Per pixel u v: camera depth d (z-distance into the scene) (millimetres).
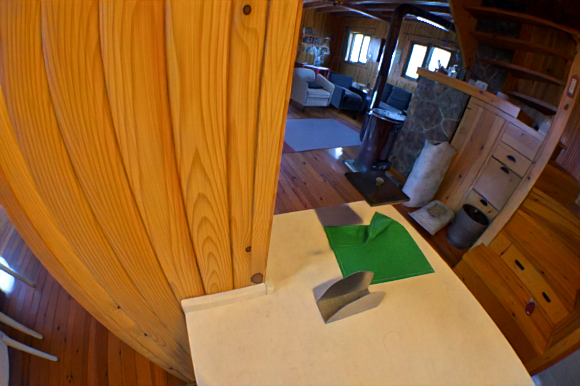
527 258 1266
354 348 369
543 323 977
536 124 1695
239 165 252
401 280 502
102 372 817
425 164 2004
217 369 316
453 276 521
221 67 179
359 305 389
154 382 865
